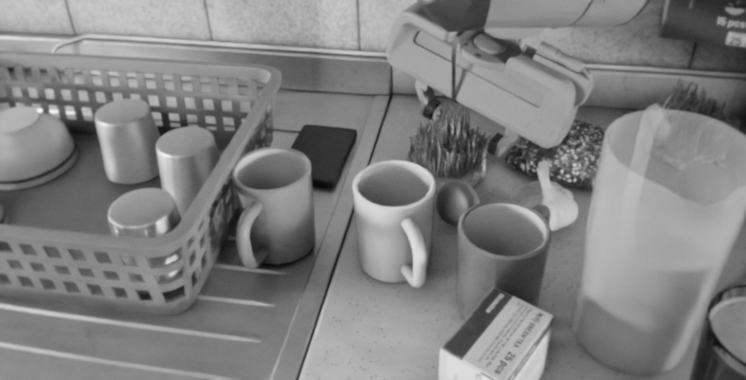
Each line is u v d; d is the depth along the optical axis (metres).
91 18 0.913
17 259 0.557
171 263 0.540
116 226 0.569
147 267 0.536
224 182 0.617
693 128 0.723
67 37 0.931
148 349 0.556
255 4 0.857
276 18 0.863
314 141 0.788
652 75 0.808
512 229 0.566
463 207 0.634
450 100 0.870
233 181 0.594
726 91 0.802
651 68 0.806
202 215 0.544
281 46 0.879
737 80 0.793
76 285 0.614
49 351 0.553
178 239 0.514
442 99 0.872
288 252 0.623
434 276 0.612
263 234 0.609
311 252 0.646
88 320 0.583
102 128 0.704
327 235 0.661
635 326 0.561
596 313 0.573
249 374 0.534
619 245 0.641
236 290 0.608
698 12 0.684
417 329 0.563
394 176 0.613
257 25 0.874
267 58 0.886
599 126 0.810
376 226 0.566
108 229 0.676
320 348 0.549
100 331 0.573
